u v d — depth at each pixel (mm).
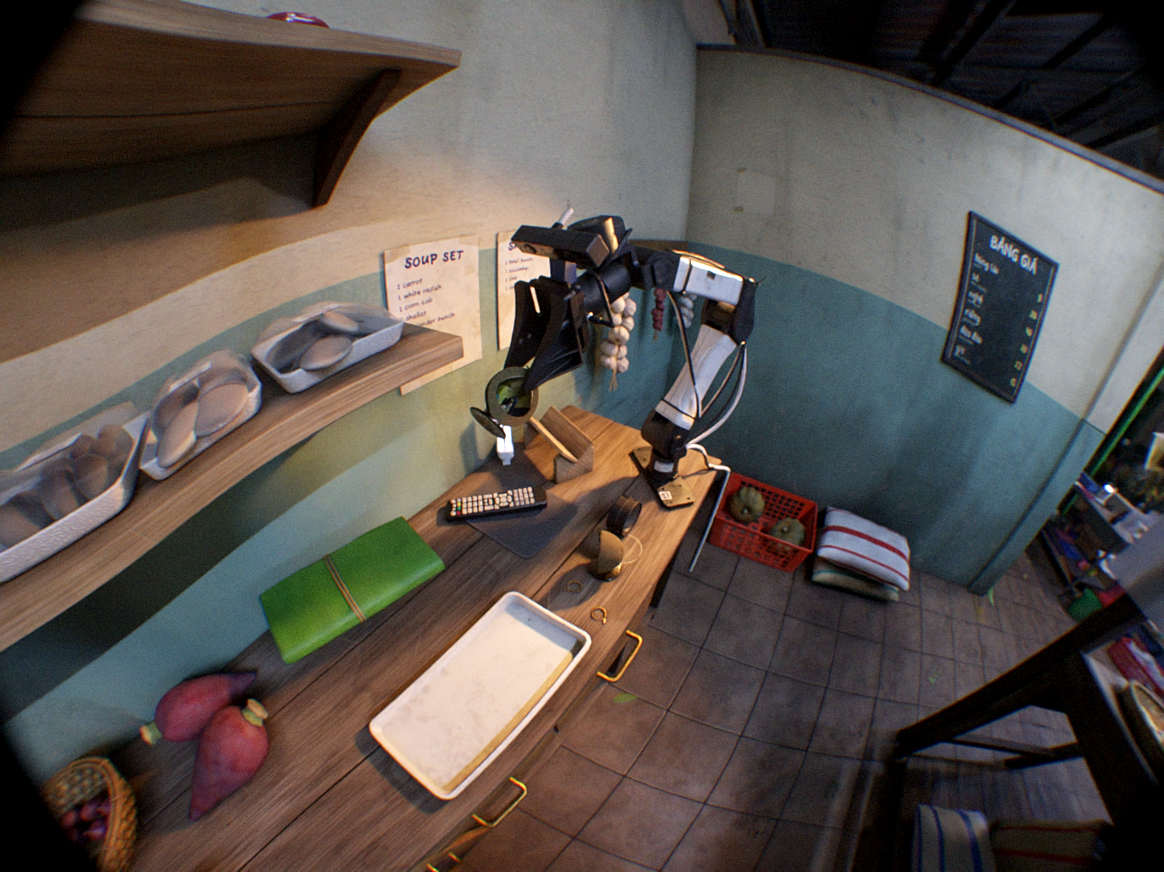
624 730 880
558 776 713
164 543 171
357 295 406
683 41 747
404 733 285
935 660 827
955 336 877
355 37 86
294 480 390
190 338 188
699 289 548
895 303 1022
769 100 869
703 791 645
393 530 480
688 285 527
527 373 423
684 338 613
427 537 595
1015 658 571
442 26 234
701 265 529
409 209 416
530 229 379
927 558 1284
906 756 480
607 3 411
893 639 1021
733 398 1642
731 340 648
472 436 736
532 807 595
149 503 83
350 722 270
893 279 984
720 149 1118
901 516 1334
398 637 417
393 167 353
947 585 1183
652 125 858
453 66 170
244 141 134
